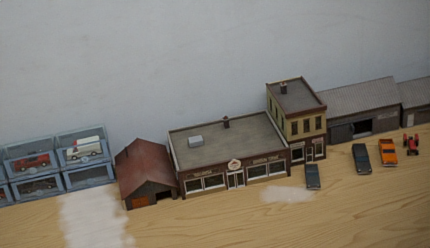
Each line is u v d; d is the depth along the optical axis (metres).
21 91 0.907
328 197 0.858
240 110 0.990
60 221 0.898
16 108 0.919
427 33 0.977
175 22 0.893
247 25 0.915
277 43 0.939
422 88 0.958
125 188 0.893
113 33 0.885
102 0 0.857
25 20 0.853
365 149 0.910
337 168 0.909
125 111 0.954
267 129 0.938
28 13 0.849
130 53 0.906
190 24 0.899
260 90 0.977
